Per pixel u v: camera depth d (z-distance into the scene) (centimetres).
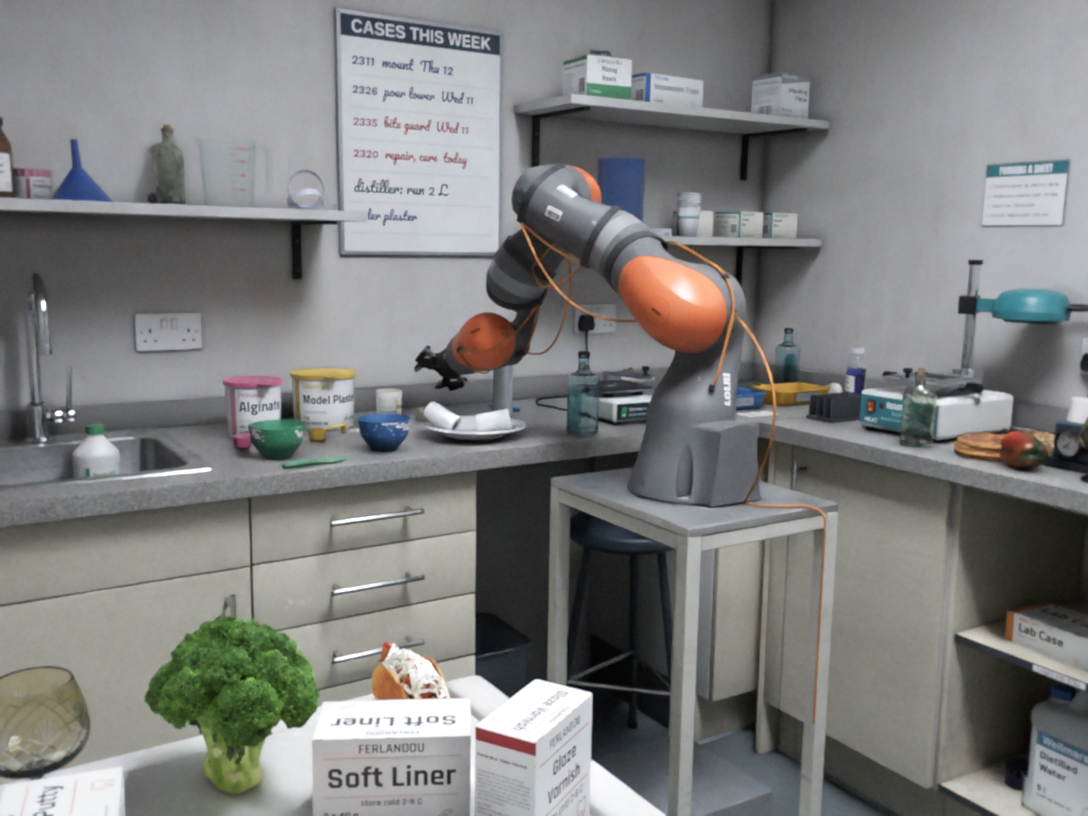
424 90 262.3
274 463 203.3
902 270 287.3
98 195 207.0
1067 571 245.4
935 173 276.4
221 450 214.8
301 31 244.9
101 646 186.2
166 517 188.9
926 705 229.2
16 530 176.0
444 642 224.6
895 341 291.0
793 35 314.9
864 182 296.2
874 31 289.9
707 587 269.9
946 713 227.8
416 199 265.3
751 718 290.1
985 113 263.2
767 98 302.4
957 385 240.3
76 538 181.2
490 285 227.7
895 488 231.7
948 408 234.1
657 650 290.1
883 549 235.8
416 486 215.4
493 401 261.2
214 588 195.6
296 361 255.6
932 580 225.3
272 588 201.7
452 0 264.1
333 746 85.0
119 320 232.5
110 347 232.3
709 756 222.8
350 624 211.9
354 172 255.5
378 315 265.5
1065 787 213.1
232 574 197.0
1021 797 225.9
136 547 186.8
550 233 210.2
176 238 236.4
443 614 223.5
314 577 206.1
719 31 311.4
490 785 81.2
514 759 79.7
